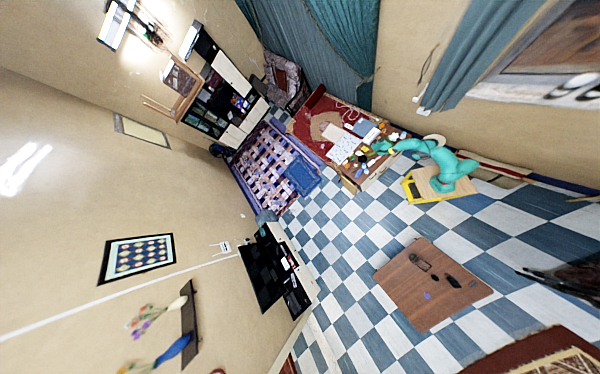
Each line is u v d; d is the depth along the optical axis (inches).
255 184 156.93
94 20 102.75
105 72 113.02
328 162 103.04
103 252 58.70
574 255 66.06
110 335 48.68
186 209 92.53
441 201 82.30
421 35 55.25
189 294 58.84
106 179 78.98
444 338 73.25
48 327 46.02
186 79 121.19
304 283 91.02
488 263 71.89
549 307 65.72
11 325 44.77
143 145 113.57
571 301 64.71
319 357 93.42
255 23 124.62
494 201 75.07
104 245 60.33
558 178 67.77
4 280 48.29
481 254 73.06
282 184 138.84
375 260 89.60
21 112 85.33
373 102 96.76
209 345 57.78
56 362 43.91
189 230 83.27
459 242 76.33
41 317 46.53
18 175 65.27
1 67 101.25
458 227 77.53
